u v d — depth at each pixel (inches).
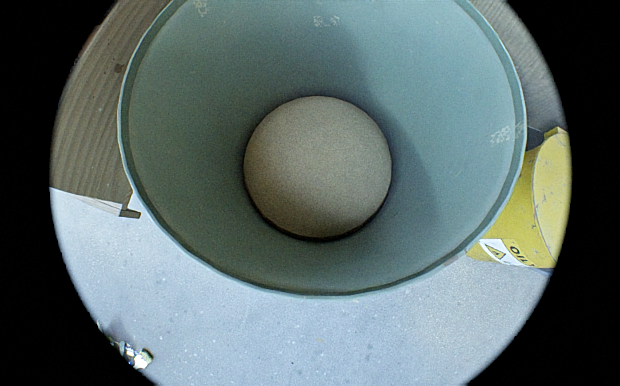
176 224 8.31
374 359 25.57
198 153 14.99
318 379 25.09
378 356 25.65
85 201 15.98
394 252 10.23
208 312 27.25
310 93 24.94
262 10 14.60
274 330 26.69
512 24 14.66
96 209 30.72
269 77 20.65
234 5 13.24
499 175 8.58
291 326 26.79
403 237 11.83
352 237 19.84
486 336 25.58
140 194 7.99
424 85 15.90
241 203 19.41
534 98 21.08
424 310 26.89
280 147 21.97
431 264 7.66
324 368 25.44
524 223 16.18
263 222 21.10
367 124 23.26
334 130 22.23
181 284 28.13
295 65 20.63
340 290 7.56
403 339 26.08
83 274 28.22
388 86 19.52
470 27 10.65
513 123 9.01
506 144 8.94
